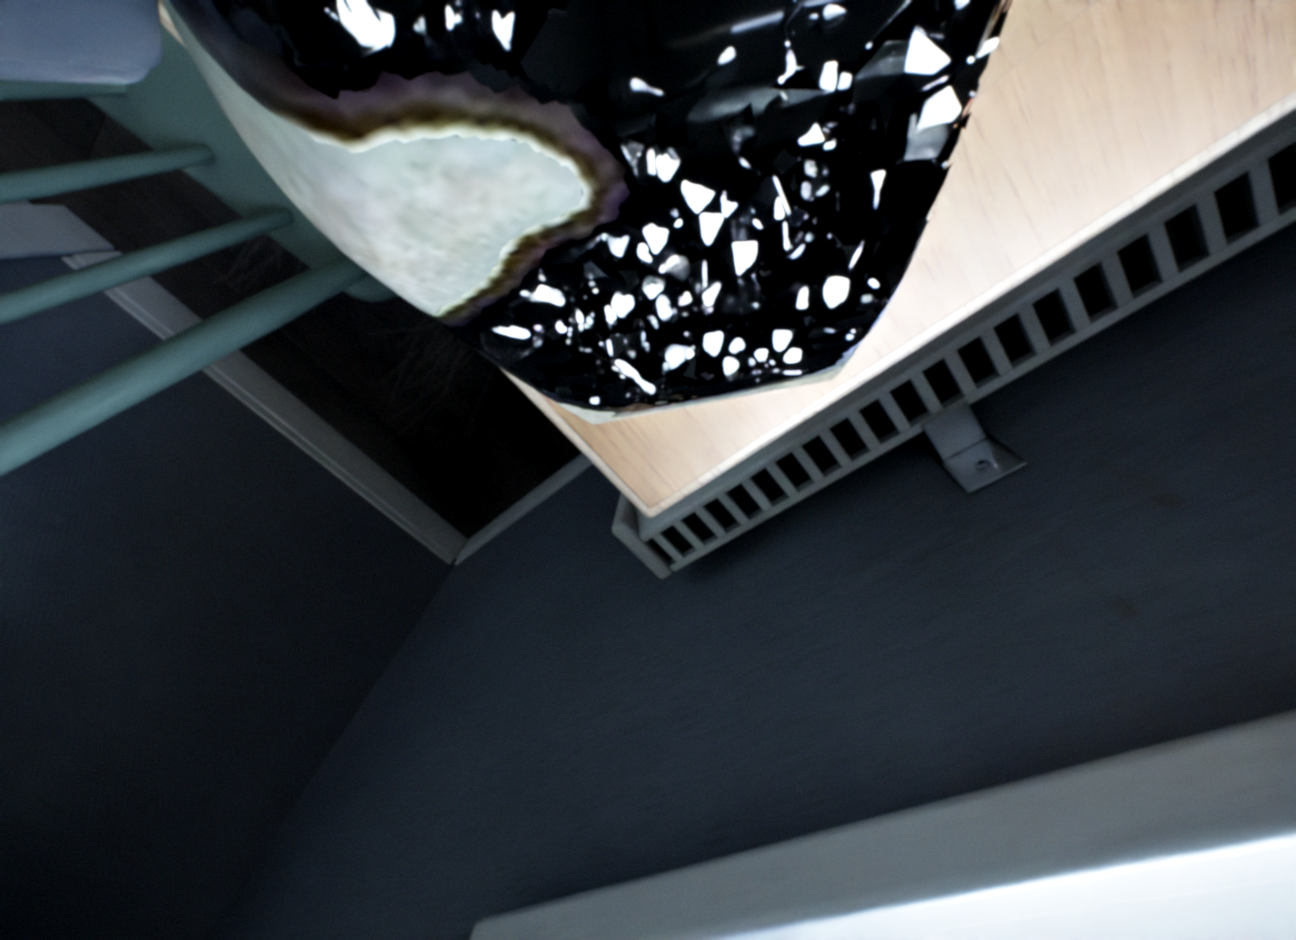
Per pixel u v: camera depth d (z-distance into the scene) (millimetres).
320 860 500
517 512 1048
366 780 570
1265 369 222
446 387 992
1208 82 120
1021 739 183
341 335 953
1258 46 116
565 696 415
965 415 295
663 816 264
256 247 879
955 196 137
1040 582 220
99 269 305
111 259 313
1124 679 176
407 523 1087
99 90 369
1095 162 130
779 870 180
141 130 397
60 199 865
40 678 562
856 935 166
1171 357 259
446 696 593
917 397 301
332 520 956
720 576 391
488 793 388
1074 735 174
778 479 333
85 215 876
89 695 585
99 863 525
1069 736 175
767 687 280
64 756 545
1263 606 165
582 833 293
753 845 221
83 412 256
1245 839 118
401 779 511
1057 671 191
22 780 515
